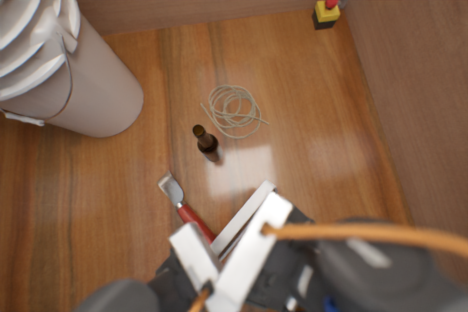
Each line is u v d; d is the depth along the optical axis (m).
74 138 0.576
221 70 0.623
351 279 0.094
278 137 0.572
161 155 0.562
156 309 0.132
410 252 0.094
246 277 0.136
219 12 0.636
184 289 0.176
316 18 0.632
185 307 0.201
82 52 0.358
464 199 0.392
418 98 0.456
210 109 0.582
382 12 0.519
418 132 0.468
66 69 0.341
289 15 0.668
